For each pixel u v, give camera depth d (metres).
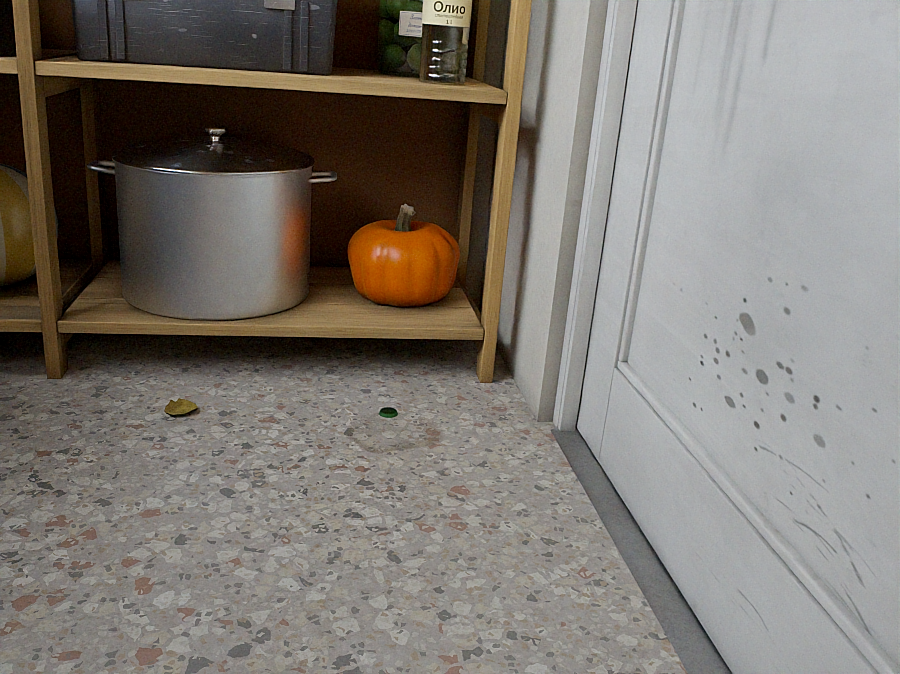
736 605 0.793
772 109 0.772
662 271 1.014
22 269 1.359
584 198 1.181
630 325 1.101
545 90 1.300
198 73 1.186
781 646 0.715
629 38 1.079
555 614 0.875
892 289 0.606
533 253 1.354
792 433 0.731
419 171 1.654
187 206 1.267
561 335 1.265
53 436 1.140
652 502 0.996
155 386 1.319
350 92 1.232
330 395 1.343
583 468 1.172
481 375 1.435
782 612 0.715
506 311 1.534
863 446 0.635
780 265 0.756
